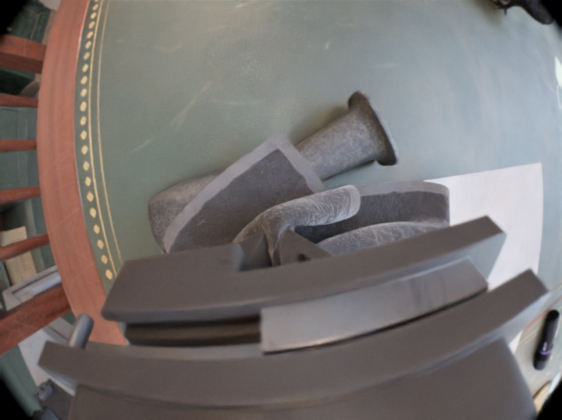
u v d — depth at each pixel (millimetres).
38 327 163
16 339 123
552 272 182
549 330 175
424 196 162
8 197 163
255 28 153
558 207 171
